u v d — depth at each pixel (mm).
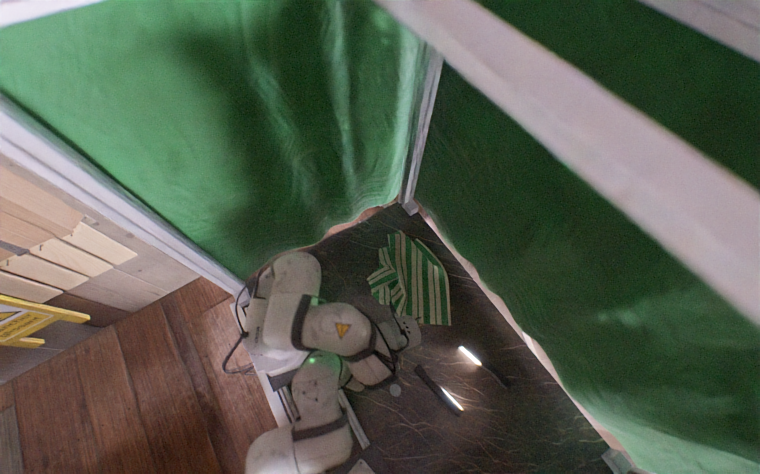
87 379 1602
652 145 134
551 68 160
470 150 721
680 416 558
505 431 791
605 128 139
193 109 491
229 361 1640
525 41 171
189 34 404
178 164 551
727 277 115
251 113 535
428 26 186
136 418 1520
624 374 631
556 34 433
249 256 913
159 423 1508
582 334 692
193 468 1423
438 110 734
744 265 109
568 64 433
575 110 145
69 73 370
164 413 1527
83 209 1121
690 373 503
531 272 746
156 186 553
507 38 172
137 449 1460
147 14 370
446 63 633
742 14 251
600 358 677
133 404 1548
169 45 405
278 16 448
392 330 660
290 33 475
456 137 736
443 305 942
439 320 921
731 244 112
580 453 768
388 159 897
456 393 832
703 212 118
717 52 309
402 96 717
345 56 558
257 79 493
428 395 830
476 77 173
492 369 836
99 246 1249
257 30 443
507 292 900
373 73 626
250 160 628
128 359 1646
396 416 807
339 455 460
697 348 473
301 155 695
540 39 457
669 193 122
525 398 826
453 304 946
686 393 523
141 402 1550
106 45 375
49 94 374
